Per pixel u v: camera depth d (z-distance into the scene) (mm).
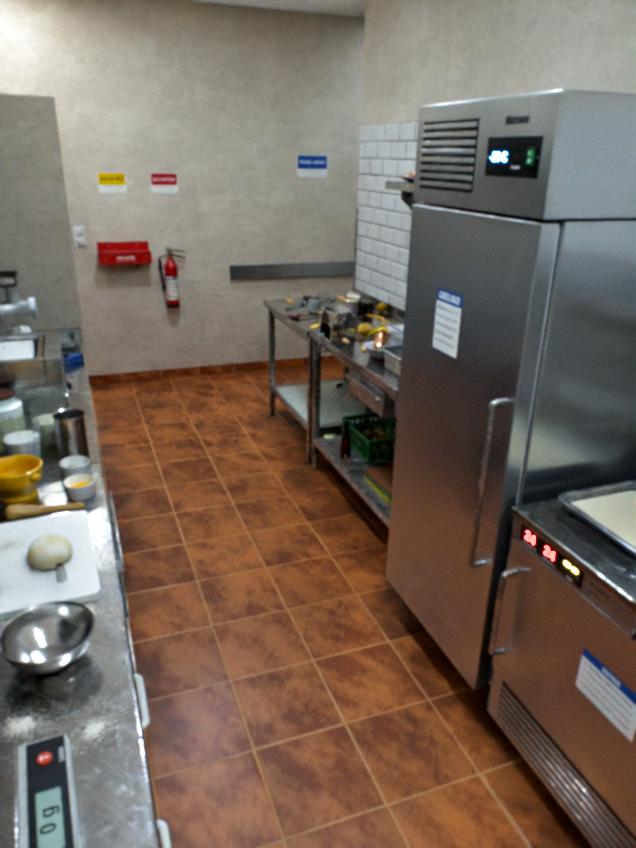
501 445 1930
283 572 3134
